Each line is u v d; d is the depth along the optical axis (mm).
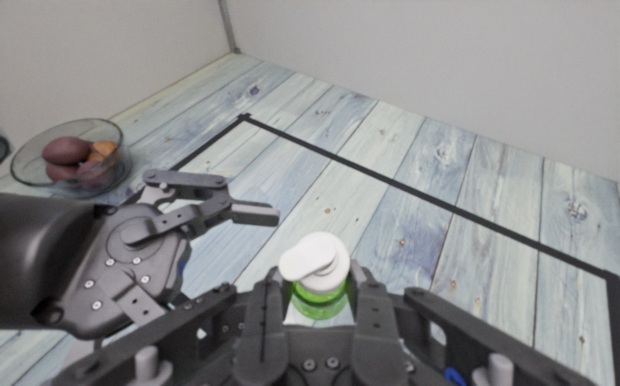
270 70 872
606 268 455
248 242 474
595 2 415
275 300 83
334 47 726
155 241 148
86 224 135
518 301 417
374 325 69
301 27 738
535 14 462
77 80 597
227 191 184
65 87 583
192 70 847
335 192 550
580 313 408
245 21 833
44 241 113
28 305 109
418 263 455
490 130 655
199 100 754
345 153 626
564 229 504
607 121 515
